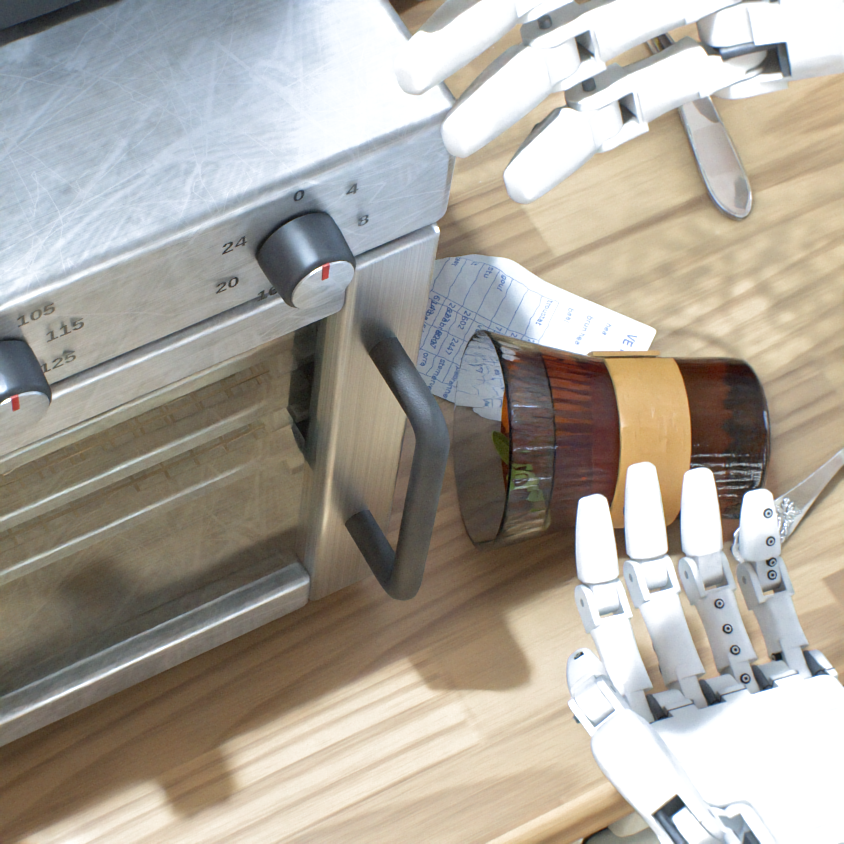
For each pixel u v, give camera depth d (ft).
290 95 2.268
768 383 3.333
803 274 3.423
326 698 3.077
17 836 2.970
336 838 2.988
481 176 3.477
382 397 2.682
